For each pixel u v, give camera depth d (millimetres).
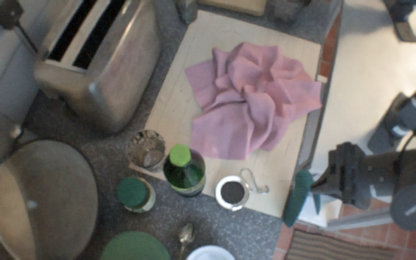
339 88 707
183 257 561
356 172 358
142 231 577
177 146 391
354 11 789
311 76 680
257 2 727
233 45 708
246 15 739
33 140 550
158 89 675
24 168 575
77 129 648
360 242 1400
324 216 1307
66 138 641
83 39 497
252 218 583
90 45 518
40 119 657
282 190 598
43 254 516
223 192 572
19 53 570
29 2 539
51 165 593
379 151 644
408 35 755
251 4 724
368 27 771
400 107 567
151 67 654
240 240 570
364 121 679
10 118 605
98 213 510
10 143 626
